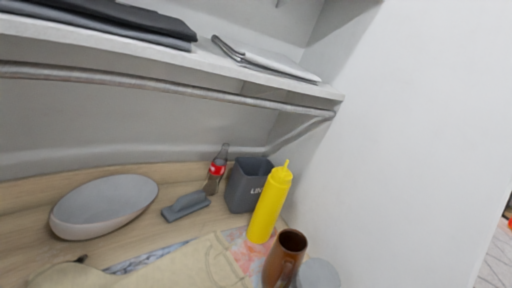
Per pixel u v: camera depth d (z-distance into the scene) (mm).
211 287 525
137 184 655
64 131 582
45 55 535
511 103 524
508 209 3831
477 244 477
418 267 528
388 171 648
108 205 613
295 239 630
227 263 587
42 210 579
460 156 554
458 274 481
